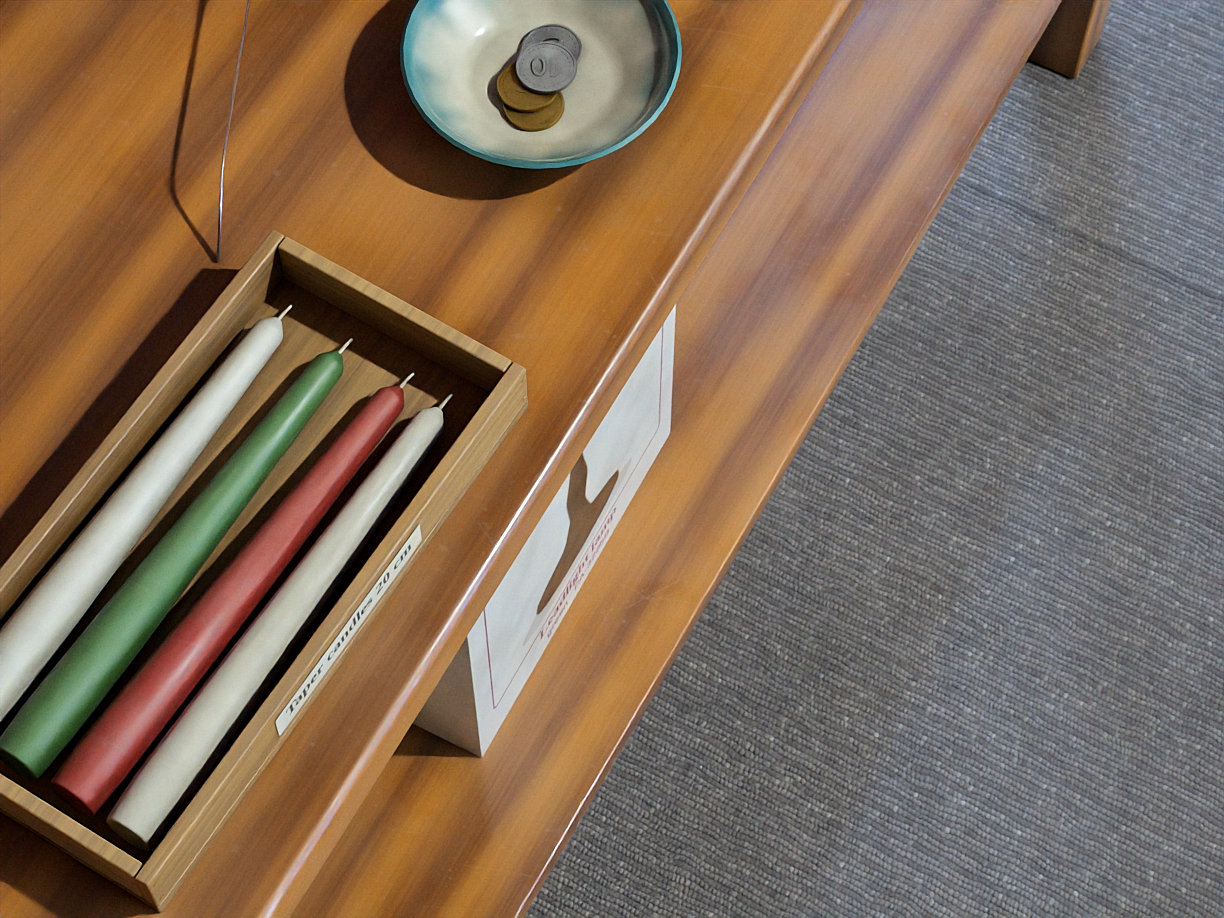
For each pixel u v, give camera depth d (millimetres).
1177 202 1958
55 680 936
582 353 1026
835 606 1809
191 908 925
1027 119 1991
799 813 1742
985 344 1903
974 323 1911
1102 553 1828
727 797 1747
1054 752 1762
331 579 962
